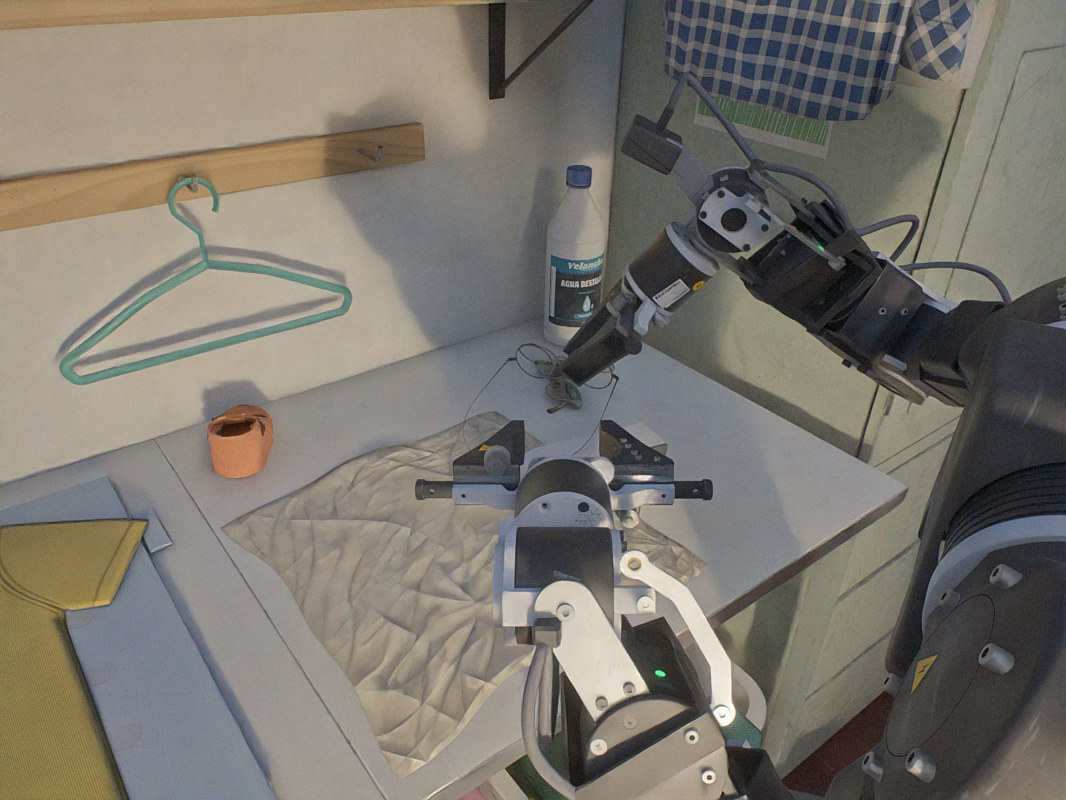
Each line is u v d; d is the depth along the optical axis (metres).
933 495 0.444
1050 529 0.288
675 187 1.157
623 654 0.357
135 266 0.884
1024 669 0.230
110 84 0.794
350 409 1.045
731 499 0.904
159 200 0.852
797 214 0.632
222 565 0.797
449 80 1.016
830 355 1.035
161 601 0.742
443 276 1.144
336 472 0.928
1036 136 0.911
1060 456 0.323
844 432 1.054
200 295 0.942
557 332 1.192
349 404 1.055
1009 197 0.938
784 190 0.633
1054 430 0.322
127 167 0.820
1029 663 0.230
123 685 0.662
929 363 0.594
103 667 0.677
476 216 1.133
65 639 0.699
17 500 0.875
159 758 0.607
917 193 0.880
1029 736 0.221
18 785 0.582
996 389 0.333
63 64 0.764
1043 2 0.795
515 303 1.251
